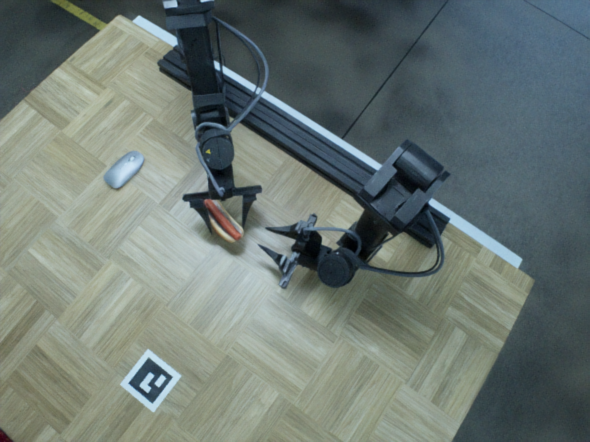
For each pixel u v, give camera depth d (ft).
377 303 3.238
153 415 2.909
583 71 7.322
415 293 3.274
